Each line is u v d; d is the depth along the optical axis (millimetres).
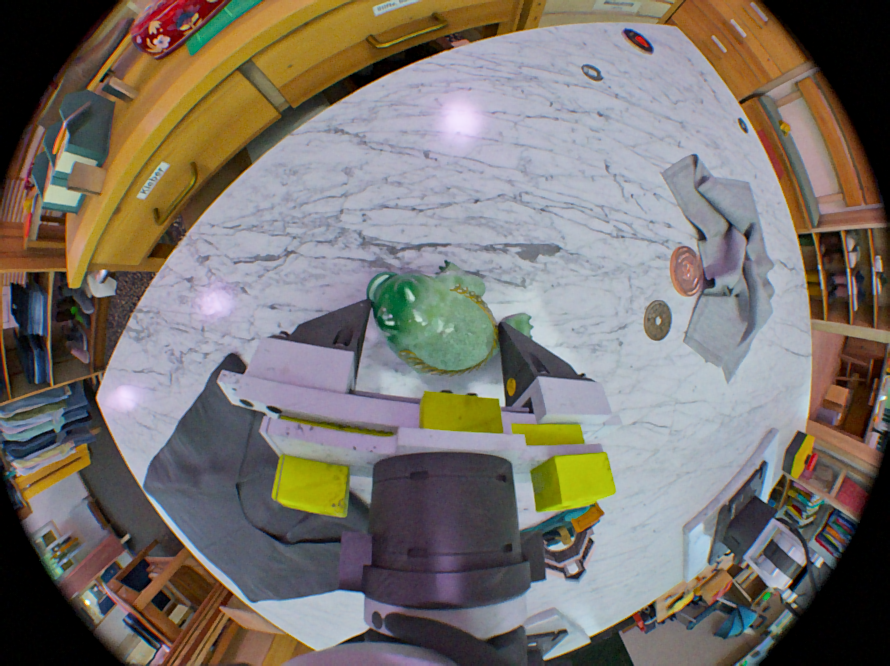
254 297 211
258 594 254
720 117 174
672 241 200
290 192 201
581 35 172
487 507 77
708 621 707
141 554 971
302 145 196
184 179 259
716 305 194
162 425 231
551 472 97
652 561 248
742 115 168
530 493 229
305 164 198
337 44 217
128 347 221
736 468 231
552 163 196
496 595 55
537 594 251
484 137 194
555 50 178
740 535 179
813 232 486
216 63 138
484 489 81
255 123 269
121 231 221
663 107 181
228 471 220
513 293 209
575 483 91
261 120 272
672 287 205
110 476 1183
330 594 256
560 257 205
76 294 713
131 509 1217
